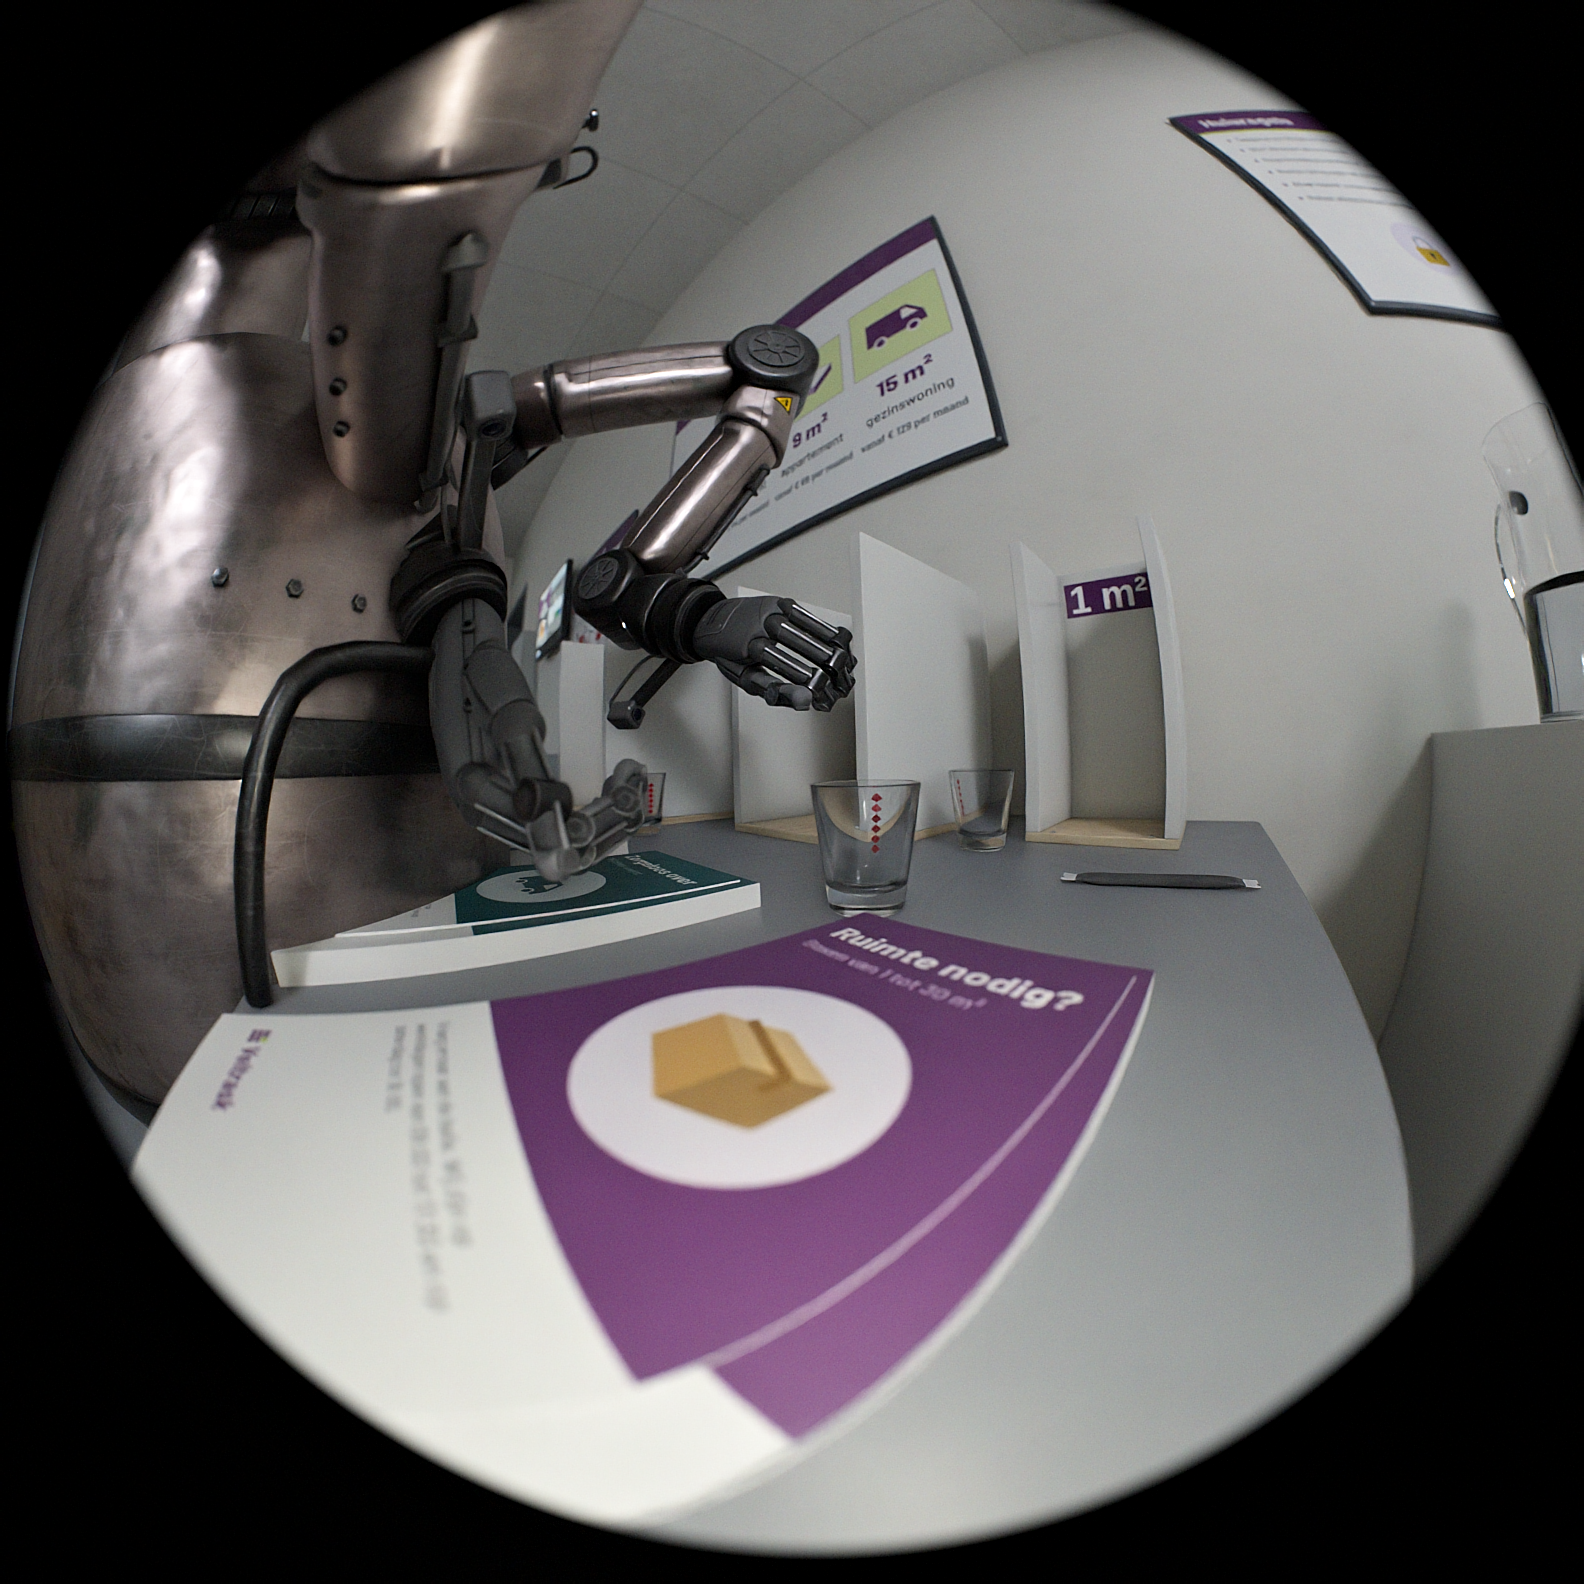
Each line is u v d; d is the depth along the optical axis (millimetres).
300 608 91
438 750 132
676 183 746
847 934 150
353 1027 60
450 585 143
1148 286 309
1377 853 226
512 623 3545
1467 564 119
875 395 633
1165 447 361
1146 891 197
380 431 85
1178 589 379
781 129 560
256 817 68
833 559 730
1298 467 255
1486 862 85
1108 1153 54
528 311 1189
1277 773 313
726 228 994
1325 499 241
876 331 621
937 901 221
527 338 1346
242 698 73
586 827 143
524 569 3076
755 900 221
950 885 247
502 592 174
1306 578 275
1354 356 147
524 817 121
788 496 787
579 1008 94
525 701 140
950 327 520
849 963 127
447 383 85
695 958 158
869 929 154
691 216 912
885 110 470
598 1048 79
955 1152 52
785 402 382
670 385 353
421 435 103
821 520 737
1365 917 228
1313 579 269
